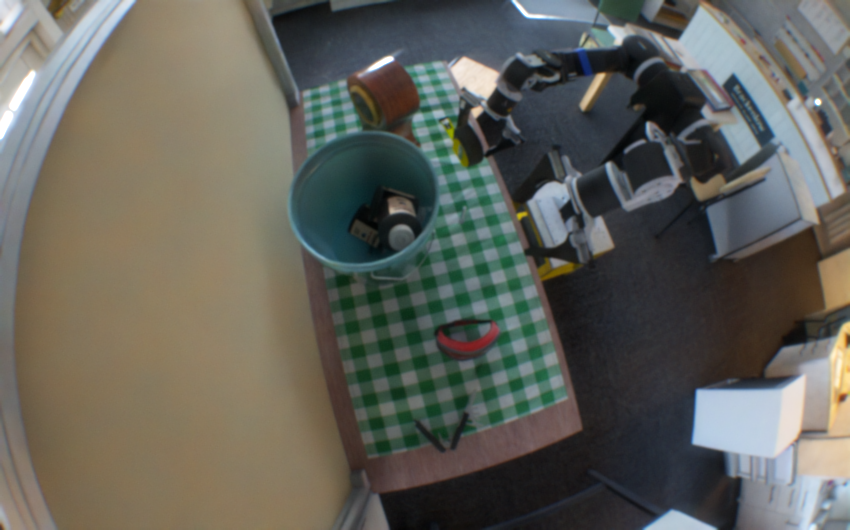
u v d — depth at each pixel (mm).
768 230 1064
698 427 1229
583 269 1606
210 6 404
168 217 297
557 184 1230
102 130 182
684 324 1492
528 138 1868
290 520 328
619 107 2005
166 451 187
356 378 756
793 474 479
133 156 235
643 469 1230
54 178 123
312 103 1032
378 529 959
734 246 1372
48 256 116
